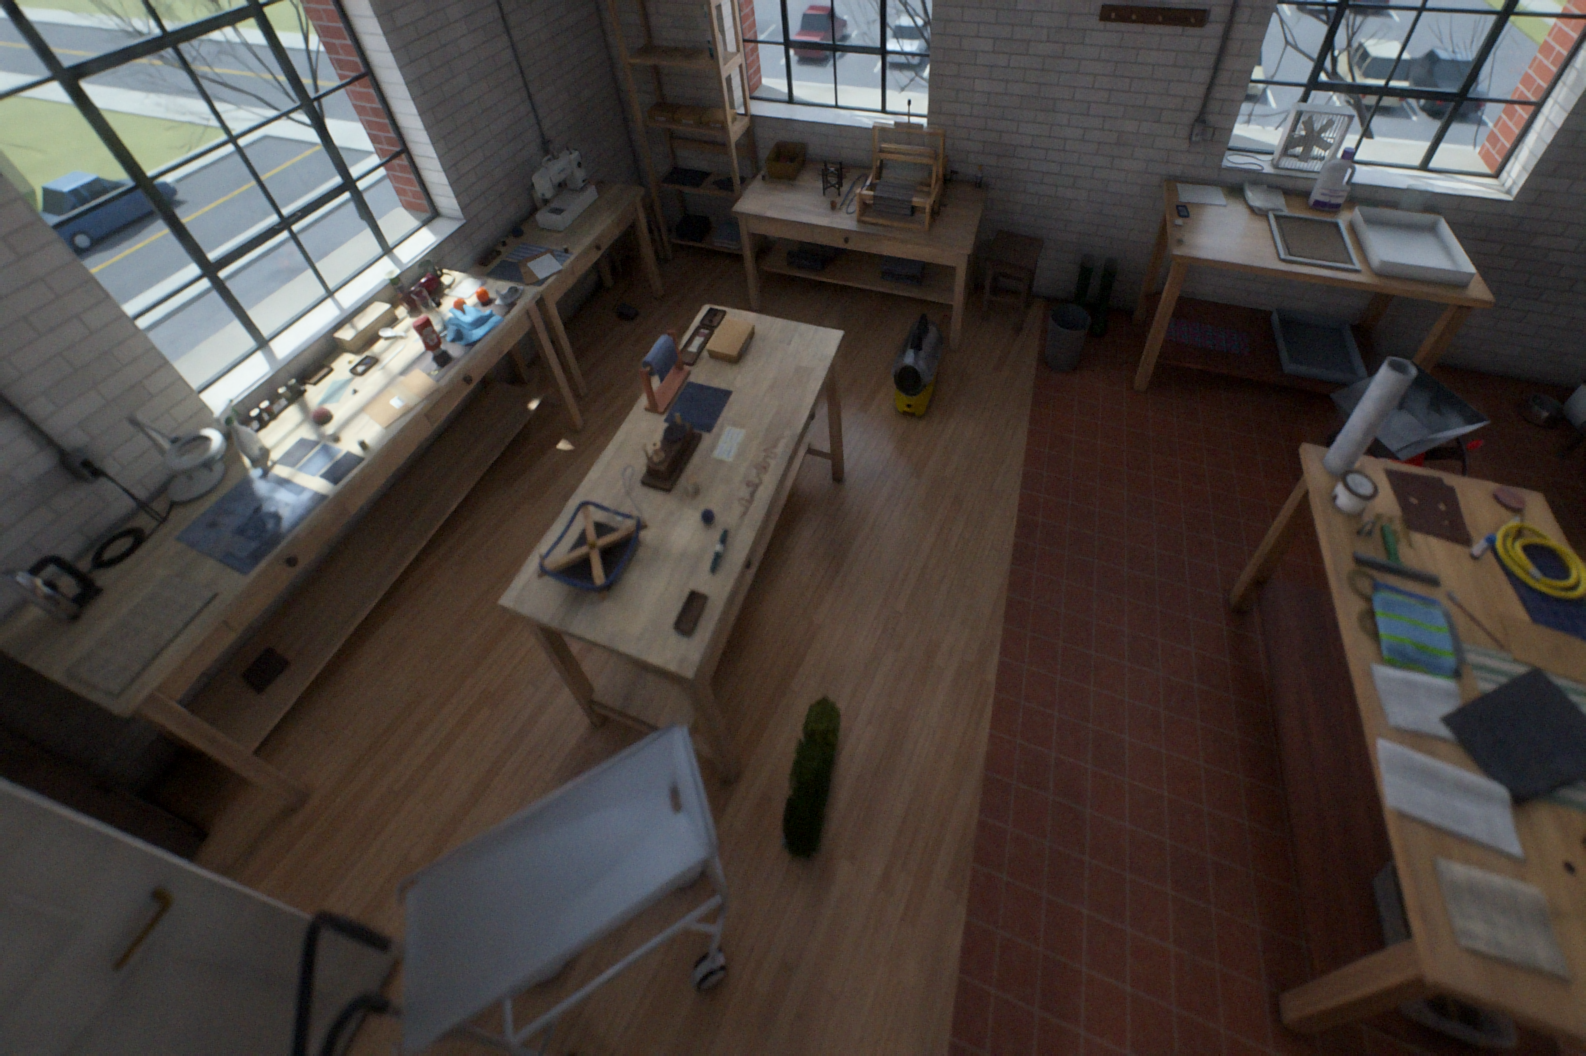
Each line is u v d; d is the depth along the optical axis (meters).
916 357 3.632
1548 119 3.188
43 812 1.286
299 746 2.729
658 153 4.989
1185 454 3.581
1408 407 3.065
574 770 2.619
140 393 2.416
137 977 1.484
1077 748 2.593
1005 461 3.603
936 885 2.309
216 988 1.656
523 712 2.785
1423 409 3.012
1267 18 3.240
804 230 4.093
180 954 1.563
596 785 1.700
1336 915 2.022
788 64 4.425
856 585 3.126
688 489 2.416
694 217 5.084
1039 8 3.549
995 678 2.796
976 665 2.837
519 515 3.497
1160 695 2.717
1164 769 2.528
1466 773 1.664
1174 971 2.125
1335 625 2.651
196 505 2.467
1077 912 2.240
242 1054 1.749
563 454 3.782
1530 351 3.746
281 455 2.623
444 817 2.524
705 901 2.307
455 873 1.581
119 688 1.976
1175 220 3.514
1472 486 2.274
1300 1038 2.006
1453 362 3.927
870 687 2.793
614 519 2.338
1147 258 4.182
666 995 2.140
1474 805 1.623
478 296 3.240
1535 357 3.756
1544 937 1.447
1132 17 3.365
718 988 2.146
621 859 1.586
